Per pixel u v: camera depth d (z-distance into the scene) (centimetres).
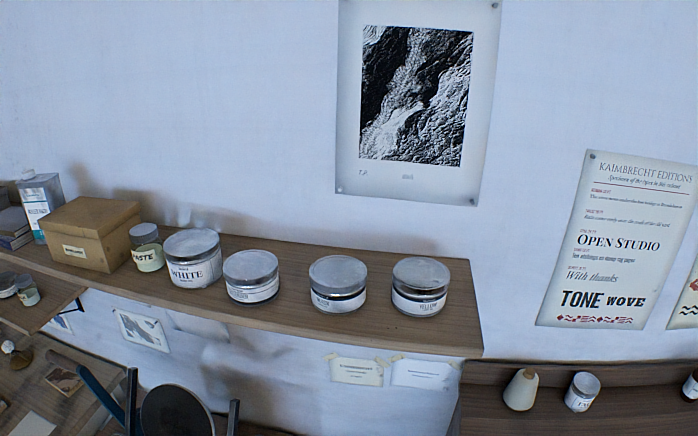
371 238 75.5
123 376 117.4
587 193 62.1
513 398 72.3
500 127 61.5
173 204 82.9
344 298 55.7
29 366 109.4
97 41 70.4
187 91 70.9
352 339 53.2
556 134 59.6
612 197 61.1
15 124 85.9
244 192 77.4
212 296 60.9
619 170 58.9
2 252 69.4
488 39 56.1
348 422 102.7
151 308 100.6
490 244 70.6
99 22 68.4
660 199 58.7
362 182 70.5
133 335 108.5
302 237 78.8
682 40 47.1
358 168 69.6
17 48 75.6
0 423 83.1
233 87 68.7
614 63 52.4
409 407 94.5
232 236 81.1
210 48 66.4
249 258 62.0
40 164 89.1
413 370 87.8
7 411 88.4
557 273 69.6
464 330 53.3
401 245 74.7
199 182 78.9
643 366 71.4
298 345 92.5
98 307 108.2
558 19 52.1
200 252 60.3
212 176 77.6
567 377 76.1
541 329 76.0
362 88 63.8
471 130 62.6
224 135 73.1
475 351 49.7
